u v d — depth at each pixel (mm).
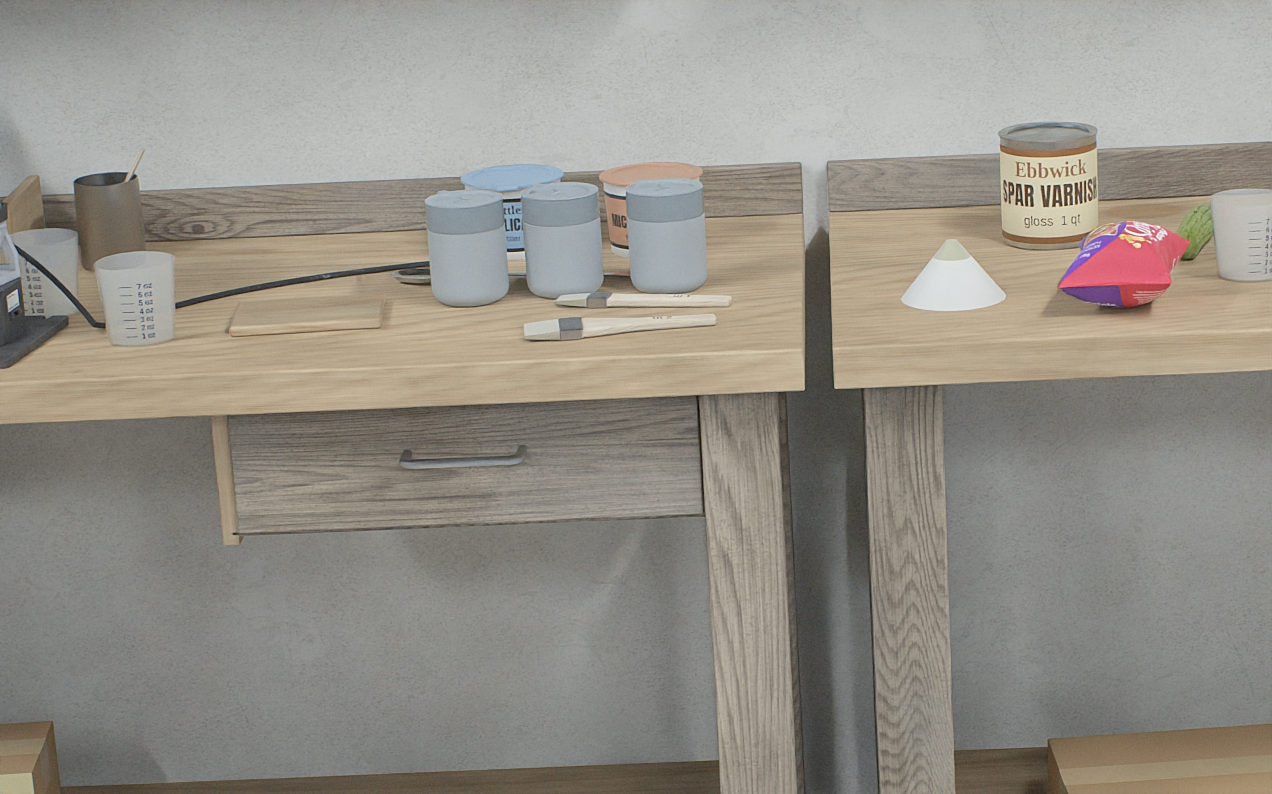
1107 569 4064
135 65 3887
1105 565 4062
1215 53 3880
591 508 3441
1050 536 4051
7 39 3878
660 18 3869
